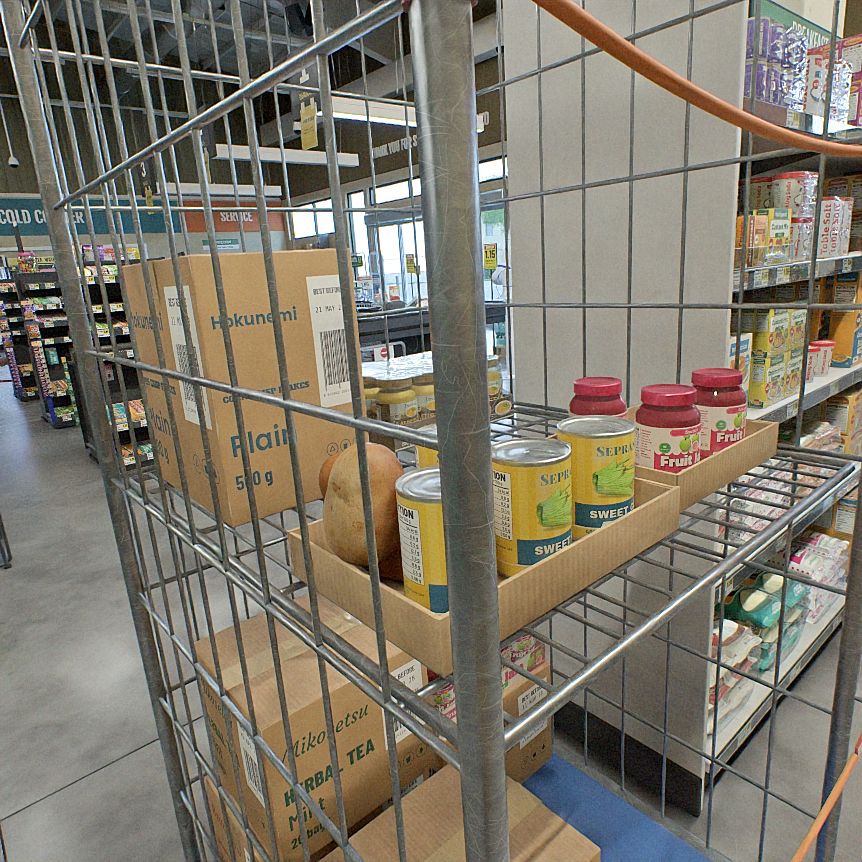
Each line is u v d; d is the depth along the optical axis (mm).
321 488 677
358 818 914
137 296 781
